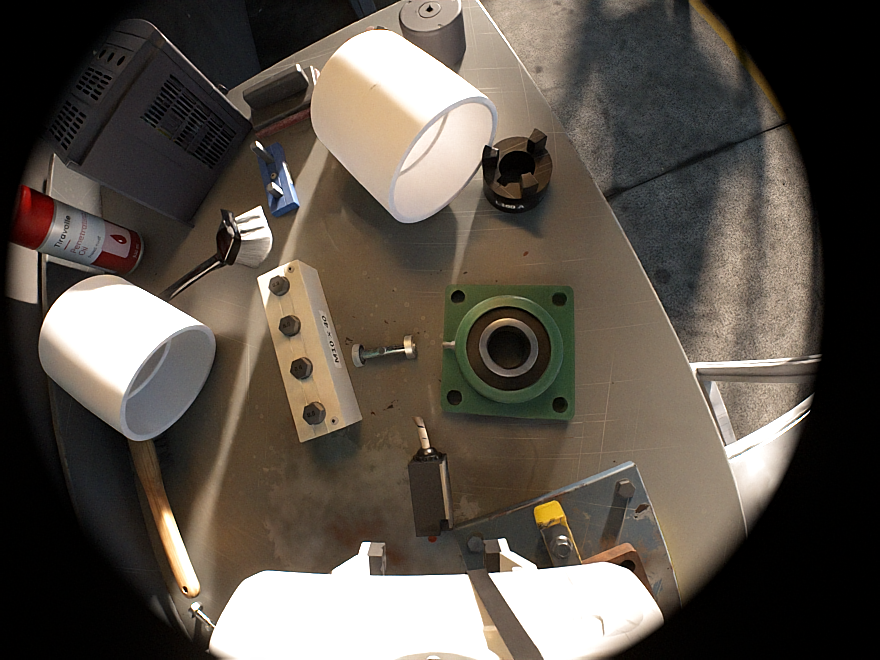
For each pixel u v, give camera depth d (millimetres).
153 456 359
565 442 308
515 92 383
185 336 385
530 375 299
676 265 1129
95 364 273
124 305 306
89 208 472
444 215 373
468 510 314
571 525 283
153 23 845
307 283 352
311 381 323
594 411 308
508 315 312
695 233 1133
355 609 146
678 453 285
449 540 312
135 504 378
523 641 111
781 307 1023
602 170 1242
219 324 406
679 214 1156
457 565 306
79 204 455
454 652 108
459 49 391
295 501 348
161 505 341
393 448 339
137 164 339
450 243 366
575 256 337
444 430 332
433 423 335
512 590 153
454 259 362
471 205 369
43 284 372
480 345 298
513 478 311
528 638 113
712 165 1158
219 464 373
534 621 132
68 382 278
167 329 305
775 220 1074
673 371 299
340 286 383
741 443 398
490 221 361
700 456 281
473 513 312
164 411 362
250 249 376
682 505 276
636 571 251
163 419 353
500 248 354
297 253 402
